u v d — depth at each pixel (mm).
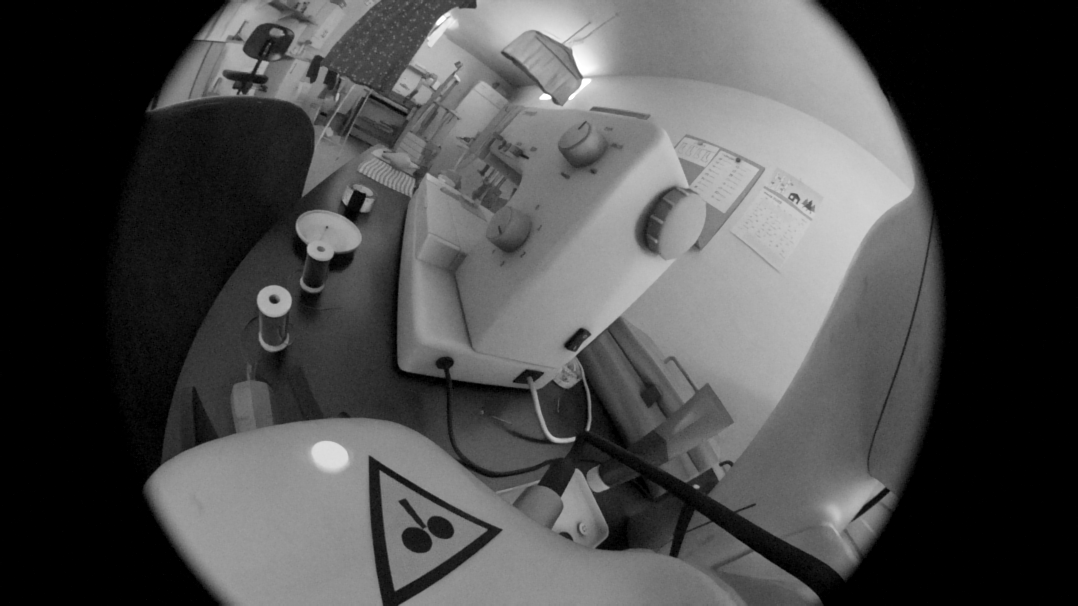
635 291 229
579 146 149
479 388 253
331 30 1193
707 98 767
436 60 2472
